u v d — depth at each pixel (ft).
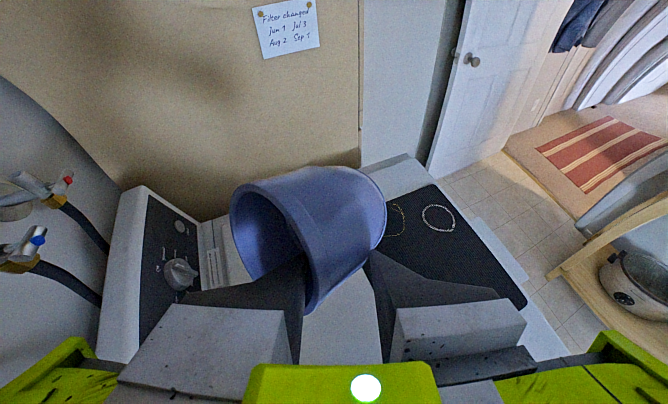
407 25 3.322
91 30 0.913
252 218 0.486
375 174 1.916
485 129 5.200
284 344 0.226
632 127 6.981
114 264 1.030
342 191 0.403
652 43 6.411
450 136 4.800
